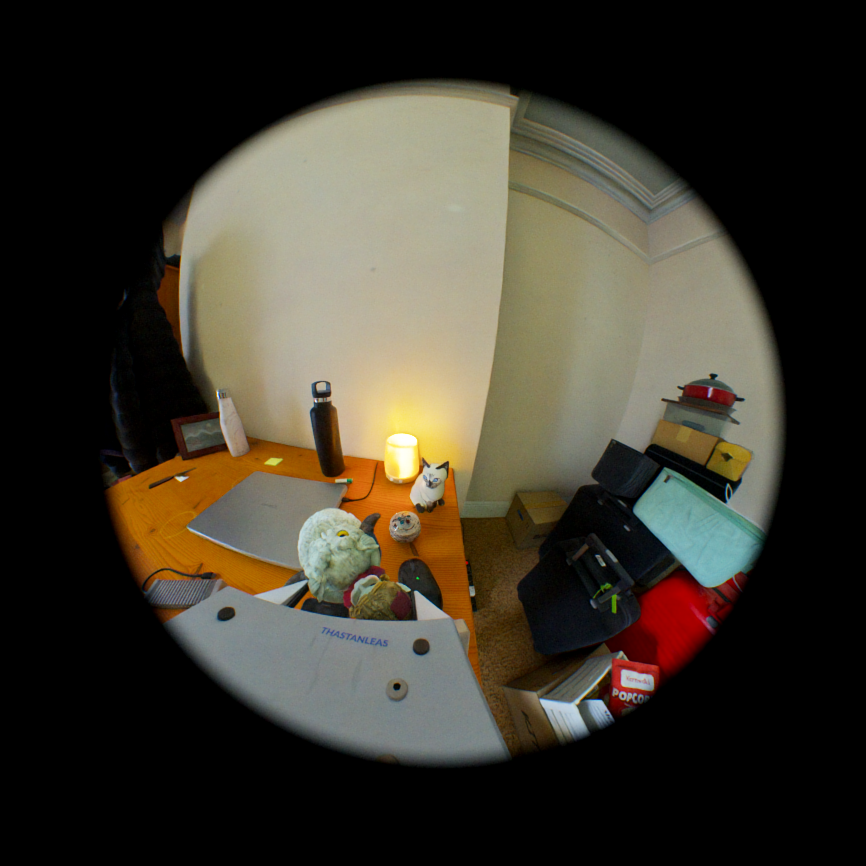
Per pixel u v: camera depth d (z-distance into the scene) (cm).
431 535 28.2
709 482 20.3
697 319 32.1
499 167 20.7
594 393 84.5
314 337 40.0
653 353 63.7
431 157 19.5
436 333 41.6
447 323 40.7
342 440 52.0
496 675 26.1
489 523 108.8
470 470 56.8
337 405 47.7
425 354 43.6
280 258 29.0
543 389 83.8
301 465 40.9
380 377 45.3
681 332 42.9
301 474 37.3
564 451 98.6
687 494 18.9
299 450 48.2
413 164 20.6
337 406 47.9
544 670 21.9
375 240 30.9
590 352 75.7
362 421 49.8
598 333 71.3
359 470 44.9
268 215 21.3
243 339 37.0
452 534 28.8
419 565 20.3
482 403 48.6
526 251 57.5
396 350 42.9
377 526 28.2
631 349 73.2
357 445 52.7
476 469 100.6
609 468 47.9
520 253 58.1
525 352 77.0
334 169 18.4
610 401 86.4
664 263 38.9
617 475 43.7
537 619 37.7
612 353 75.1
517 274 62.6
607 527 41.7
